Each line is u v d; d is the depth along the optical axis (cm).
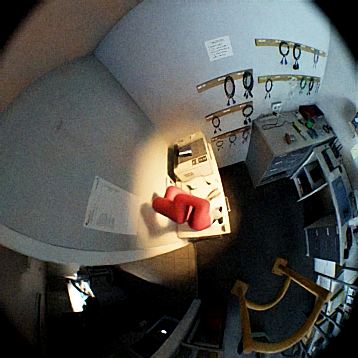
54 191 18.2
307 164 58.5
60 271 140.6
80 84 25.9
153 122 93.9
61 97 18.0
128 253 40.1
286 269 49.5
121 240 40.0
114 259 32.6
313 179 48.7
